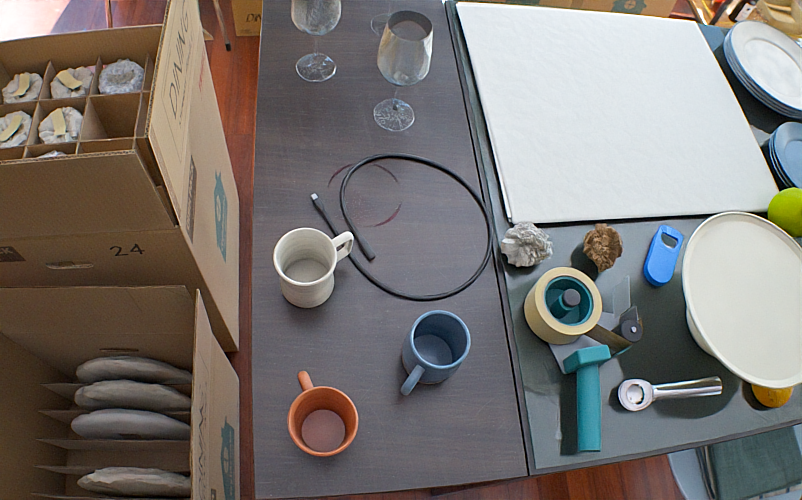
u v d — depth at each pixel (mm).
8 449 1045
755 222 827
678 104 1055
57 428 1300
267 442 722
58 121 1043
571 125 991
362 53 1030
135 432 1218
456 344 778
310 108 961
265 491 694
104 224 843
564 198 920
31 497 1115
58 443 1237
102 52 1106
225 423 1234
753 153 1028
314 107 963
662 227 916
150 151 705
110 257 948
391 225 881
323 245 774
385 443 739
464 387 784
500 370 800
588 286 804
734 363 718
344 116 962
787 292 780
